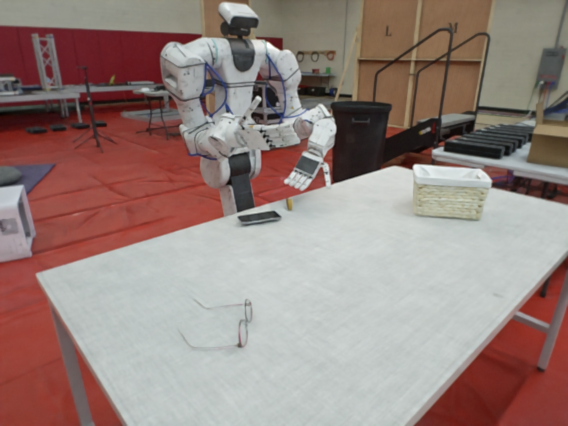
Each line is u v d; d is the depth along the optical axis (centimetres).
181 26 1190.2
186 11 1187.8
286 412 60.0
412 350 72.9
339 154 394.8
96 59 1050.1
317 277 97.2
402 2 688.3
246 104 154.9
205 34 801.3
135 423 58.0
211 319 81.4
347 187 164.8
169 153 536.2
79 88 844.8
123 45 1086.8
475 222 130.2
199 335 76.6
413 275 98.2
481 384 158.0
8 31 906.2
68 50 999.7
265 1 1369.6
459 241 116.6
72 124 723.0
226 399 62.3
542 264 103.7
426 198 132.4
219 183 158.9
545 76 878.5
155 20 1132.8
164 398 62.4
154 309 84.5
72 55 1009.0
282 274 98.4
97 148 564.2
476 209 130.0
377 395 63.1
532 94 882.7
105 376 66.6
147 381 65.6
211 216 324.5
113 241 279.6
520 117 886.0
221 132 117.9
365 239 117.6
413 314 83.2
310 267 101.8
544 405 148.2
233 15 134.7
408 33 694.5
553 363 168.9
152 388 64.2
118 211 334.0
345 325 79.7
